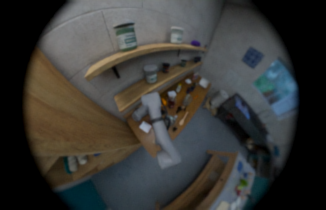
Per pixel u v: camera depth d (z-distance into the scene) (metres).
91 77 0.128
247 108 0.768
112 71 0.293
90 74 0.119
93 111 0.250
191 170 0.881
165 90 0.962
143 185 0.697
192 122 1.554
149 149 0.530
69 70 0.094
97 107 0.314
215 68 1.231
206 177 0.595
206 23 0.359
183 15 0.215
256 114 0.587
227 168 0.352
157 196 0.539
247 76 0.589
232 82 1.006
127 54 0.174
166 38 0.353
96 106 0.307
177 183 0.728
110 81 0.324
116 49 0.220
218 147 1.087
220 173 0.559
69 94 0.108
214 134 1.310
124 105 0.370
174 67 0.658
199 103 0.836
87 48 0.111
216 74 1.307
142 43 0.290
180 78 1.065
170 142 0.142
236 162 0.303
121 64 0.307
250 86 0.603
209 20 0.322
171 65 0.663
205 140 1.255
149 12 0.140
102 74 0.255
